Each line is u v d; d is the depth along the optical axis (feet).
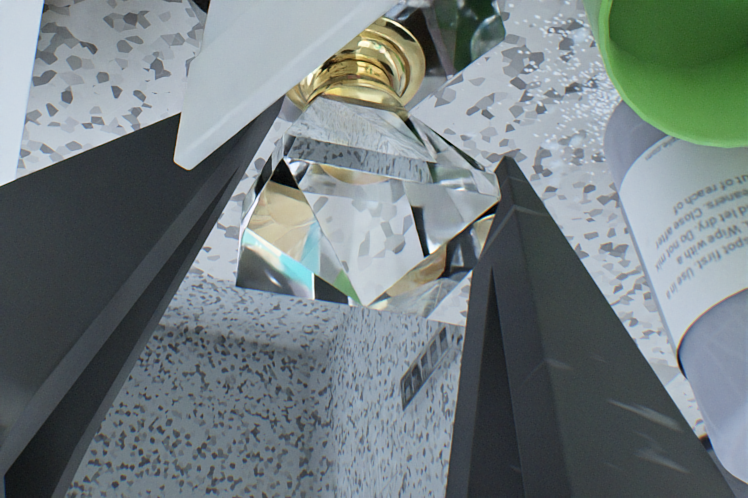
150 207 0.319
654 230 0.676
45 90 0.788
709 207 0.638
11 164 0.560
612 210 0.876
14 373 0.239
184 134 0.220
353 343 2.231
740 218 0.618
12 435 0.233
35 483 0.336
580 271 0.364
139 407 2.193
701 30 0.670
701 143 0.581
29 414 0.241
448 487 0.371
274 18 0.217
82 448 0.353
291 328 2.406
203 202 0.362
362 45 0.472
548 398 0.296
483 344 0.381
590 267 0.934
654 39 0.675
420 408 1.762
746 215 0.617
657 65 0.680
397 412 1.867
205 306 2.349
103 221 0.304
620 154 0.755
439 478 1.609
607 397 0.300
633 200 0.714
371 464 1.940
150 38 0.748
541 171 0.843
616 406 0.297
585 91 0.777
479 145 0.822
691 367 0.614
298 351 2.441
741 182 0.637
